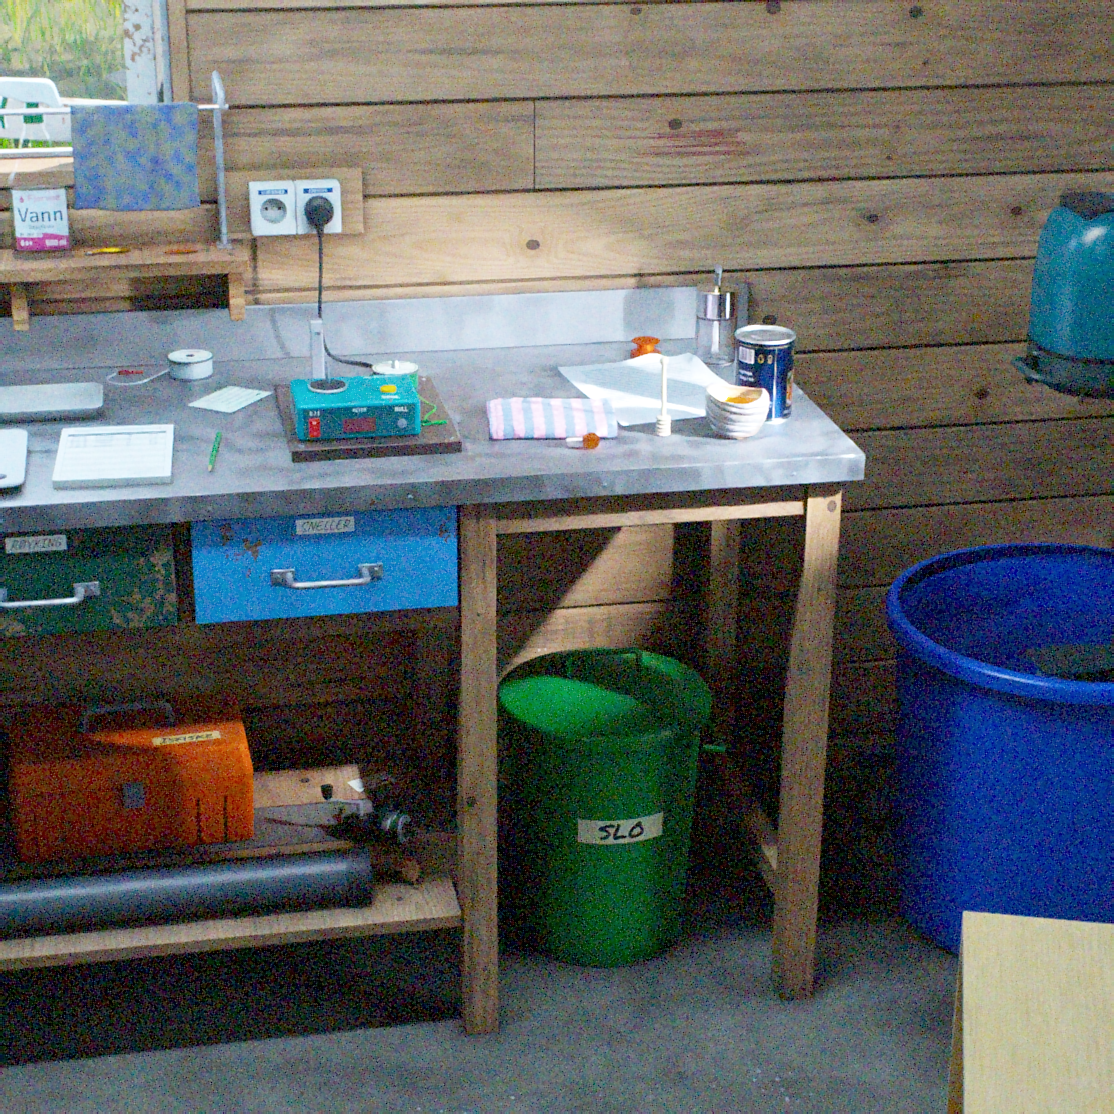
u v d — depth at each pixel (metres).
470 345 3.418
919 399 3.621
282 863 3.146
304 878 3.138
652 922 3.389
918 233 3.513
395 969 3.388
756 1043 3.210
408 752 3.679
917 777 3.396
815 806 3.194
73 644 2.885
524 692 3.326
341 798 3.482
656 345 3.447
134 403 3.155
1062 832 3.252
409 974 3.375
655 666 3.390
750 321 3.512
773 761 3.823
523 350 3.417
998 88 3.453
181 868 3.131
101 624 2.858
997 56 3.430
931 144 3.462
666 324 3.467
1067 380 3.133
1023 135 3.486
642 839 3.310
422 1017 3.267
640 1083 3.116
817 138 3.422
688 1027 3.247
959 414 3.645
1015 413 3.665
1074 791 3.221
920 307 3.561
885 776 3.767
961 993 2.195
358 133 3.281
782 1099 3.083
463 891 3.139
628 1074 3.136
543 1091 3.097
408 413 2.957
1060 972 2.075
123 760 3.257
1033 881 3.298
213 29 3.185
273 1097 3.080
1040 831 3.261
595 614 3.651
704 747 3.371
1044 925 2.153
